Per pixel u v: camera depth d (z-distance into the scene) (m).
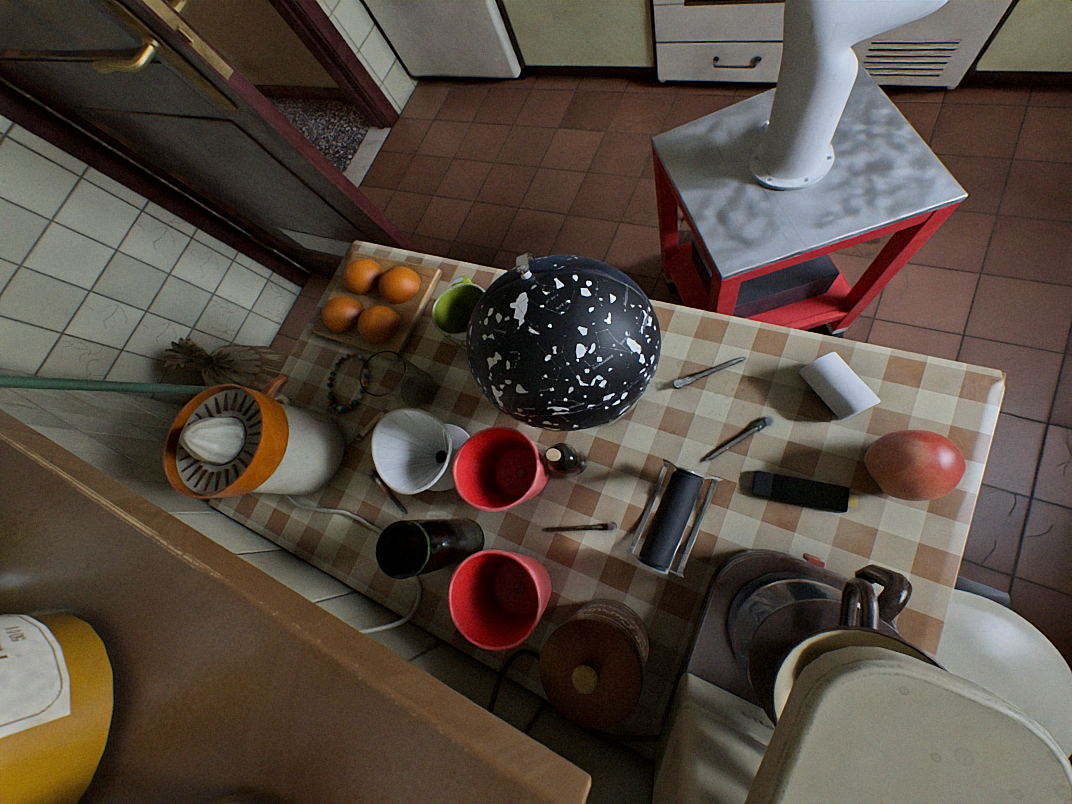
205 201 1.451
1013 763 0.199
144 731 0.152
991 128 1.308
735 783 0.290
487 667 0.562
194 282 1.550
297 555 0.680
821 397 0.520
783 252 0.734
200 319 1.604
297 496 0.711
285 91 2.313
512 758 0.123
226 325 1.691
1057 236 1.181
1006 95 1.324
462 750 0.123
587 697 0.412
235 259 1.643
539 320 0.385
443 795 0.121
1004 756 0.200
